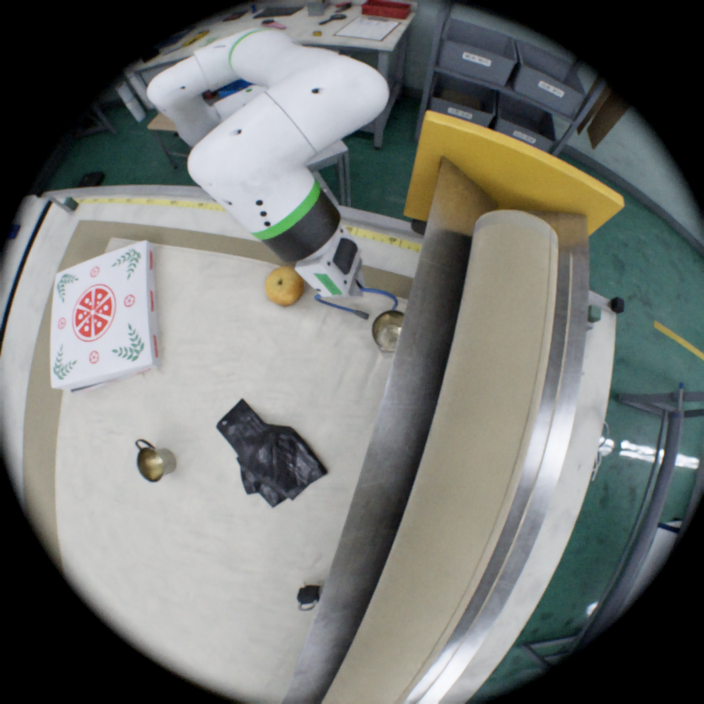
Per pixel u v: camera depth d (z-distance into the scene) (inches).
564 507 24.94
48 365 26.81
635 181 61.83
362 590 15.05
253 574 24.03
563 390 15.74
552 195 16.78
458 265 17.72
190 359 26.88
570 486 25.24
